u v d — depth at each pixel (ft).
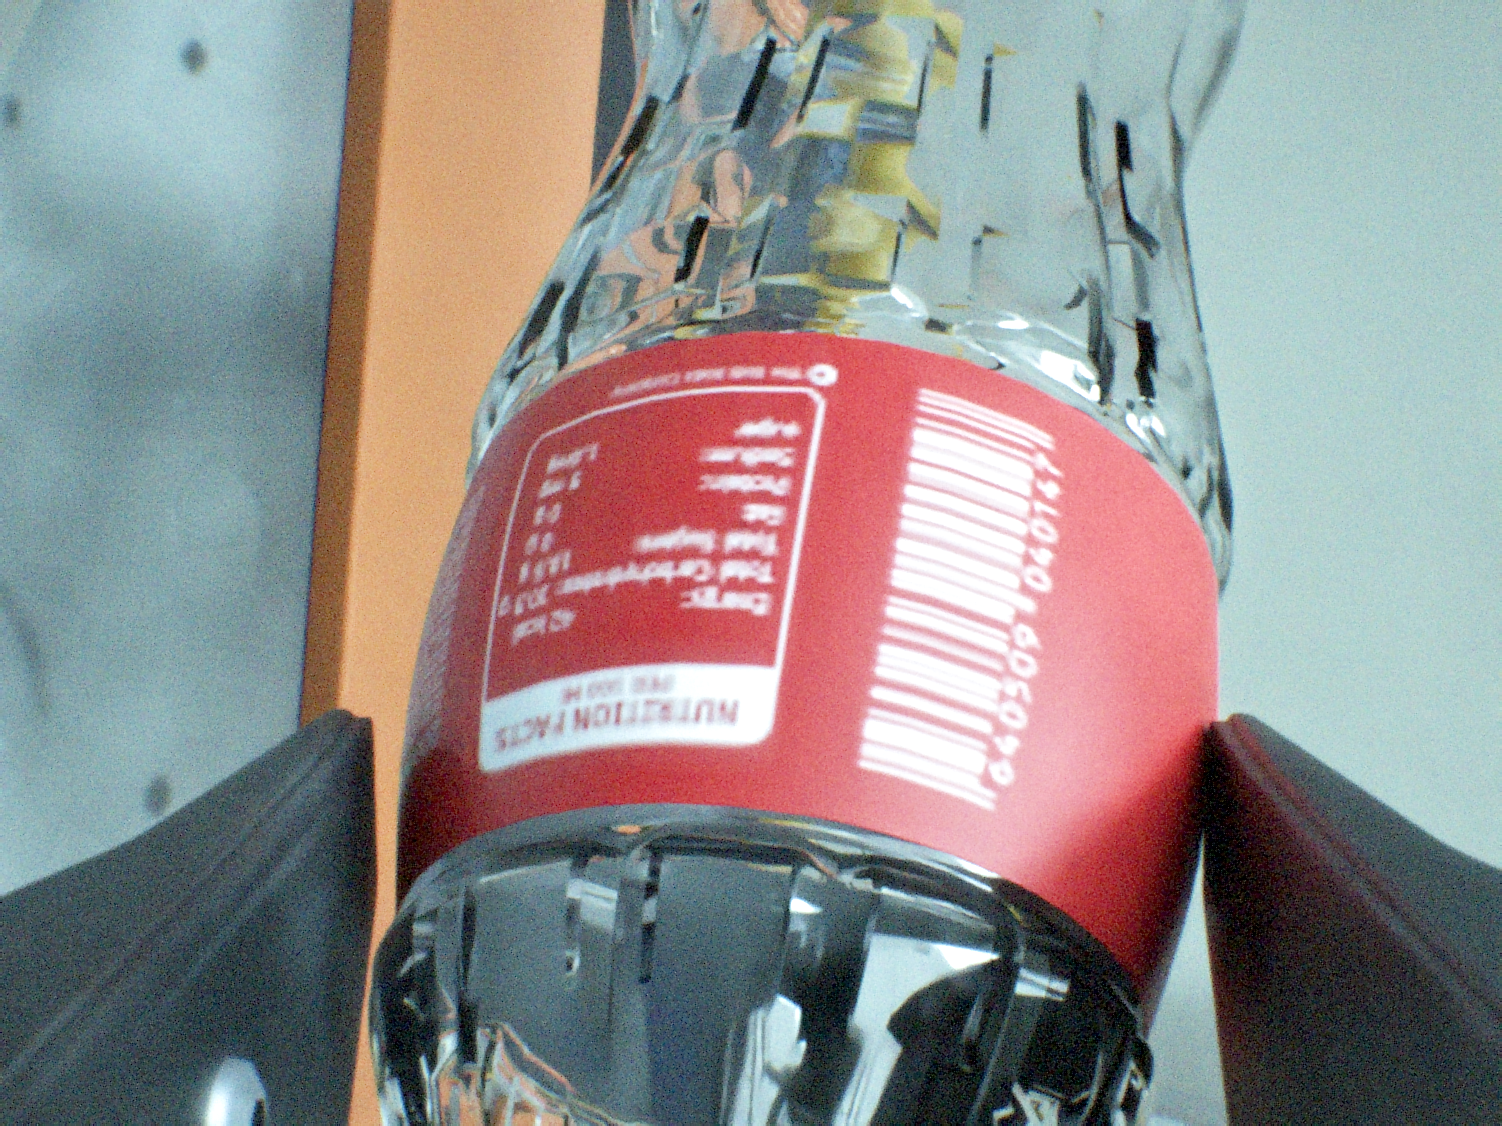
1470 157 1.431
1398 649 1.464
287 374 1.817
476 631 0.447
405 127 1.808
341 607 1.833
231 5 1.733
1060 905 0.414
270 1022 0.386
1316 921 0.380
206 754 1.806
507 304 1.914
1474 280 1.430
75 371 1.672
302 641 1.864
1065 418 0.458
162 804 1.779
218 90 1.734
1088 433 0.460
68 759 1.710
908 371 0.449
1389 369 1.467
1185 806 0.451
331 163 1.823
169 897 0.348
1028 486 0.442
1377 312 1.472
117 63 1.665
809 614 0.416
